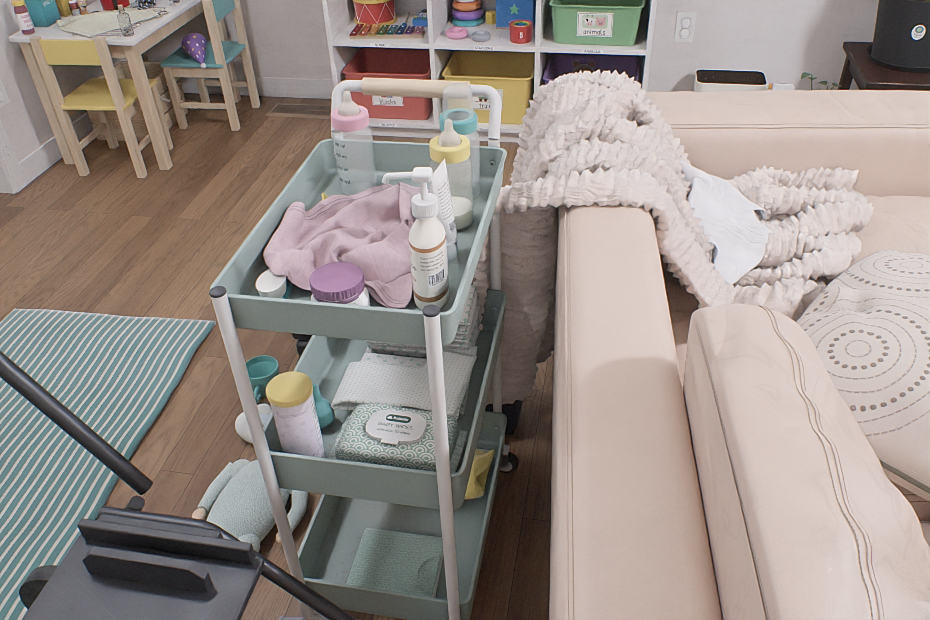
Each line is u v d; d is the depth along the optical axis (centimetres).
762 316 86.7
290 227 113.8
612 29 273.3
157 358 208.3
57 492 173.4
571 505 82.6
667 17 300.4
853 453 68.7
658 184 132.7
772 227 160.1
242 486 162.4
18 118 286.4
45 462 180.8
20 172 288.2
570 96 156.8
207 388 200.2
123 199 281.0
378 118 311.8
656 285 112.3
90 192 286.1
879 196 181.5
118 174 296.7
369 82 127.7
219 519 157.1
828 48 296.2
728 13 295.4
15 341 216.4
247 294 106.0
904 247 155.9
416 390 126.4
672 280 161.2
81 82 318.3
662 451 86.8
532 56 312.8
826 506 63.1
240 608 95.0
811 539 60.1
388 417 120.9
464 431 124.1
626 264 115.7
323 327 97.5
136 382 201.3
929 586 62.3
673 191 140.1
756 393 74.3
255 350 211.5
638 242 120.3
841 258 147.6
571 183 128.6
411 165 130.7
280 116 334.0
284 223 113.5
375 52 323.5
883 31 260.5
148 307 228.7
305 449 117.0
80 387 200.9
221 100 350.3
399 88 126.9
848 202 160.2
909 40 254.8
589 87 157.8
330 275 99.1
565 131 143.7
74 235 262.4
